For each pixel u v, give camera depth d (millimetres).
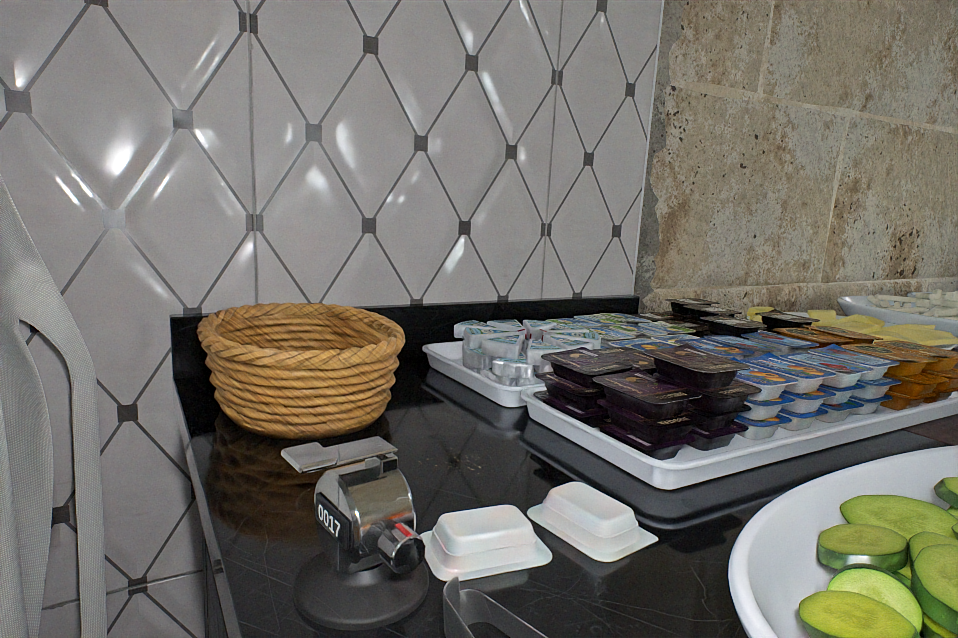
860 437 506
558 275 798
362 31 618
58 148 518
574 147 771
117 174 541
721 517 370
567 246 796
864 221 1129
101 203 540
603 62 767
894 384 548
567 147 766
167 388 595
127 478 594
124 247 554
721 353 559
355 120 632
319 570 286
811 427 521
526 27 706
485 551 305
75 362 499
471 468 419
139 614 625
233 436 454
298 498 367
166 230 568
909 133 1141
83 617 535
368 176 650
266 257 615
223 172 581
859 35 1019
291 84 595
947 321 876
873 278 1182
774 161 980
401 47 640
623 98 793
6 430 527
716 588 300
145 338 577
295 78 596
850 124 1057
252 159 591
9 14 488
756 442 480
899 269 1216
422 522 346
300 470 247
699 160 901
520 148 733
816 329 696
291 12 583
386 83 640
